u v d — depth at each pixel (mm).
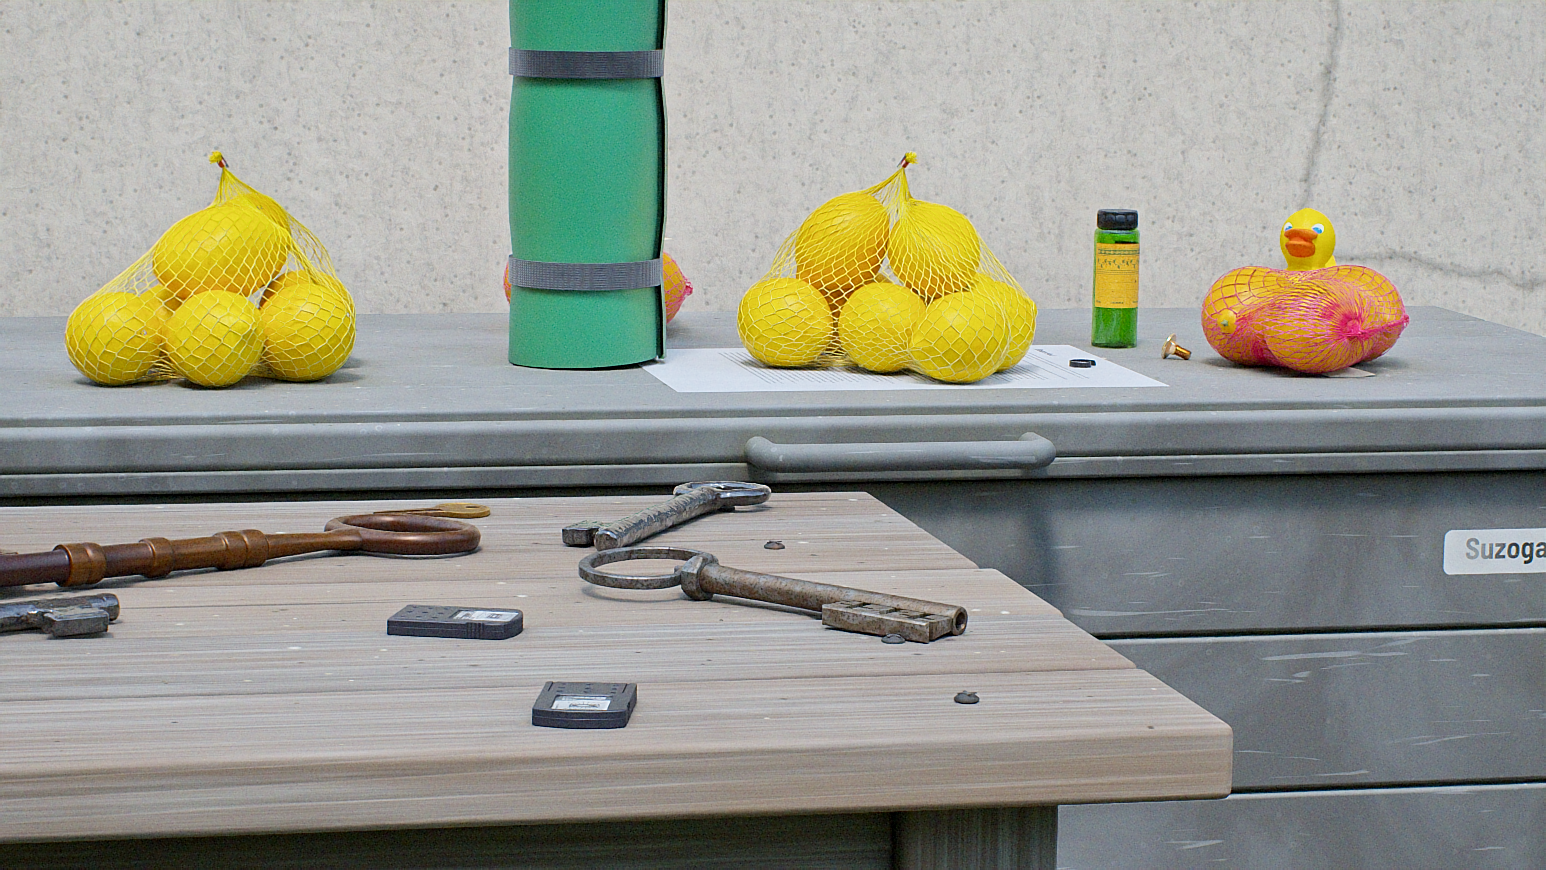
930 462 2399
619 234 2581
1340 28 3130
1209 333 2659
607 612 1178
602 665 1095
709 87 3026
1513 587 2564
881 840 1046
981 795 1017
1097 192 3106
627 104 2572
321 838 1013
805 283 2609
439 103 2982
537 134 2573
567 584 1225
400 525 1310
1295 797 2552
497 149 2997
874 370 2590
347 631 1146
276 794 977
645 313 2605
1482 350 2791
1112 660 1113
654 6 2584
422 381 2518
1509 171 3180
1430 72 3152
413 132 2981
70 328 2462
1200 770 1030
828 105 3048
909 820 1039
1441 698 2565
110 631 1136
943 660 1109
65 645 1112
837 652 1119
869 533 1331
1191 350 2762
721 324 2885
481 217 3002
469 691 1058
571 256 2578
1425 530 2545
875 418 2440
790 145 3046
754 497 1372
